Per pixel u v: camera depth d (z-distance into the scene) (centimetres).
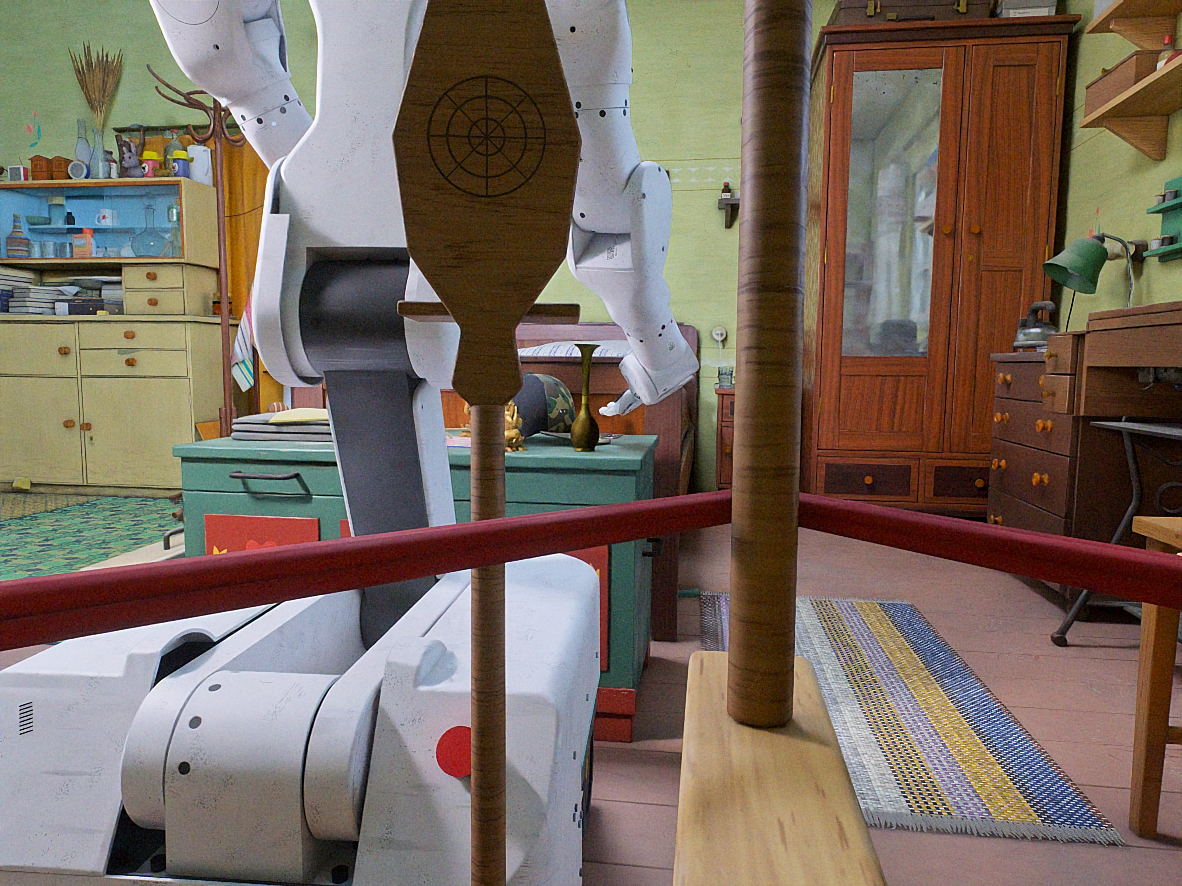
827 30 296.0
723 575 247.7
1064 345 186.7
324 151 87.5
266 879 63.4
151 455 368.9
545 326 382.0
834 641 189.0
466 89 41.2
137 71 404.8
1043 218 294.9
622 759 131.9
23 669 70.2
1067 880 101.9
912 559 270.7
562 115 41.5
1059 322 302.8
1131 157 253.4
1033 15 297.4
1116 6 225.1
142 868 66.4
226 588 11.5
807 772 14.7
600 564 134.2
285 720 64.5
